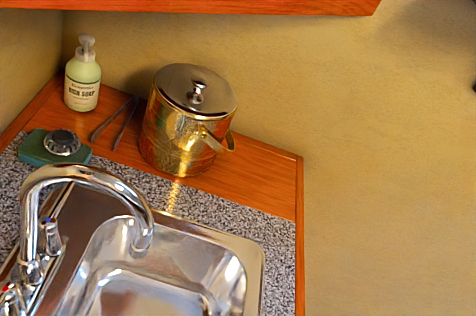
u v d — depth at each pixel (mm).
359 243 1147
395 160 942
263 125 930
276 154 945
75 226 647
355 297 1320
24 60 724
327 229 1129
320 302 1368
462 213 1019
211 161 808
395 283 1242
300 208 843
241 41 806
